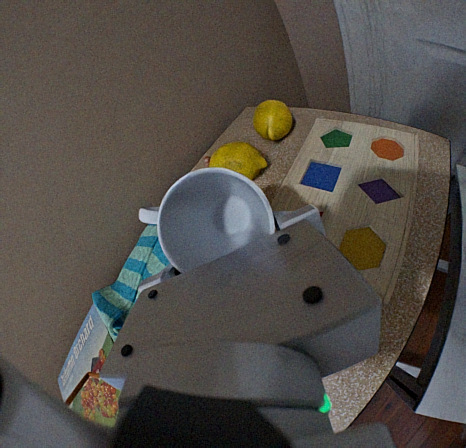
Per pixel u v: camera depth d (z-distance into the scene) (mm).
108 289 317
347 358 50
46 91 174
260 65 467
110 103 267
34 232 242
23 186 205
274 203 280
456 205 236
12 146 168
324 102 674
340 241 215
